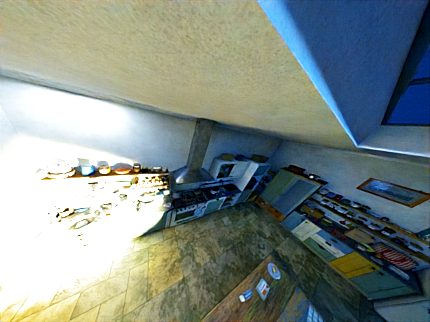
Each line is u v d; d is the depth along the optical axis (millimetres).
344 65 224
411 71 403
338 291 1708
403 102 631
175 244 1904
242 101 409
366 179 2008
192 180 1787
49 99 928
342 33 173
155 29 158
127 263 1542
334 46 181
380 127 1034
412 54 343
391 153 1123
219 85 308
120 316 1133
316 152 2634
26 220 1039
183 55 206
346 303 1587
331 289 1715
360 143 1132
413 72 406
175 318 1186
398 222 1738
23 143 996
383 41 240
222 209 2995
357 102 386
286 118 535
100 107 1099
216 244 2043
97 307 1157
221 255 1878
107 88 700
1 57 474
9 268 1075
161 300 1285
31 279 1249
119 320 1110
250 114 611
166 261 1650
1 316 1014
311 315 1029
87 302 1175
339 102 316
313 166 2676
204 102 547
